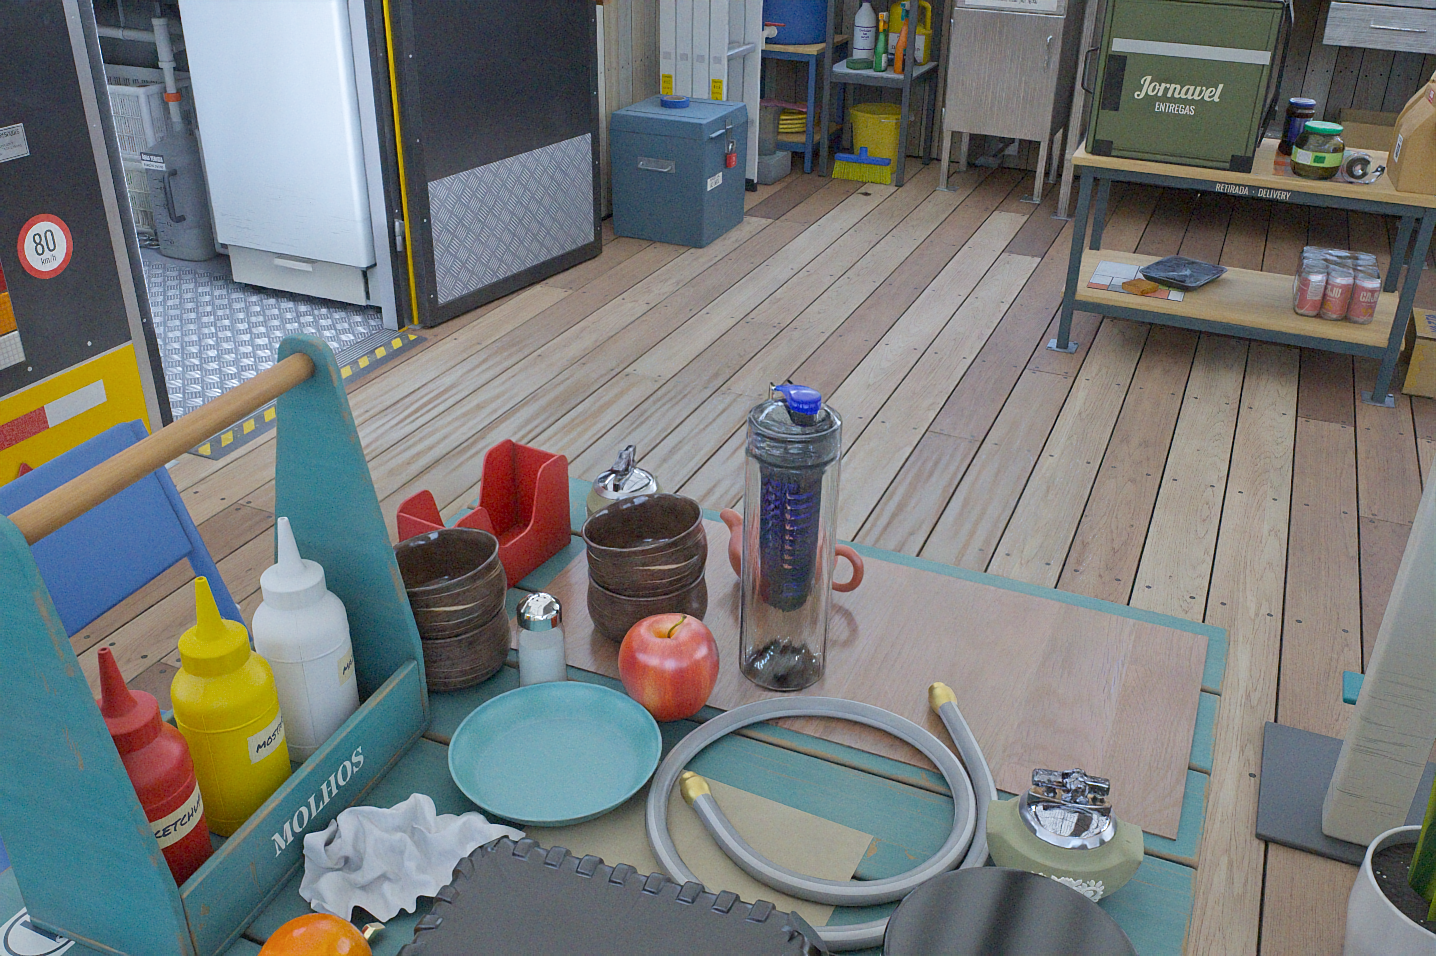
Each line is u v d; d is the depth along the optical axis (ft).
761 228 14.925
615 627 3.274
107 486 2.164
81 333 8.514
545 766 2.906
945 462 9.649
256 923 2.497
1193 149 10.556
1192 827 2.784
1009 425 10.254
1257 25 9.968
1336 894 5.823
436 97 11.128
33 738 2.172
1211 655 3.360
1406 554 5.489
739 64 15.684
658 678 2.941
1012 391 10.980
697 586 3.298
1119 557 8.458
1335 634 7.700
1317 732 6.866
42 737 2.160
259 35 11.064
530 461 3.753
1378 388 10.721
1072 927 1.847
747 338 11.822
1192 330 12.235
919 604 3.542
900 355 11.524
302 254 11.945
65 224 8.217
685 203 14.030
